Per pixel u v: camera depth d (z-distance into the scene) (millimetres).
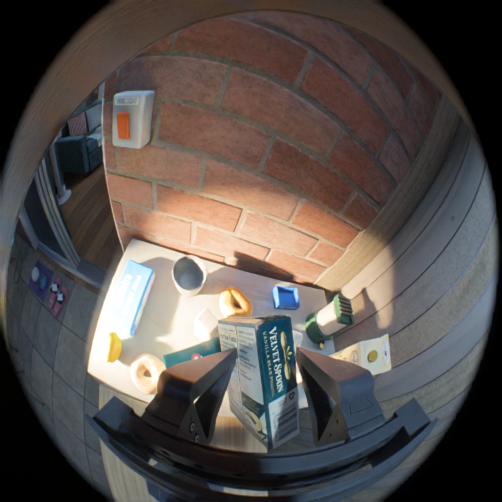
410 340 261
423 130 148
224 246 474
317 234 431
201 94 208
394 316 351
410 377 205
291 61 161
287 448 542
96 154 1418
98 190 1392
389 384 271
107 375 209
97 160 1494
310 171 308
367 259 500
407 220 355
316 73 169
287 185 339
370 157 259
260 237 446
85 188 1308
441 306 177
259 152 290
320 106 214
